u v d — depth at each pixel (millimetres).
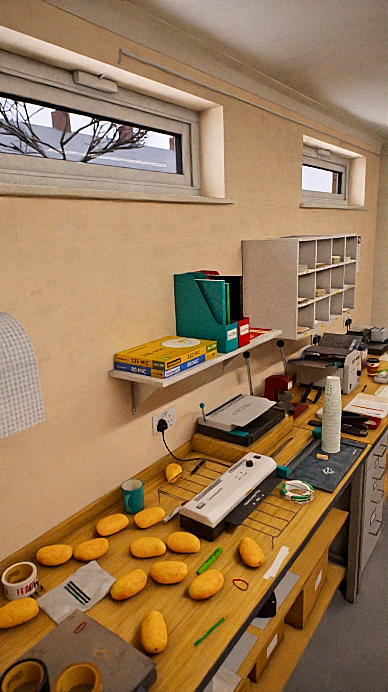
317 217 3047
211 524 1440
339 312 2756
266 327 2310
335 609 2235
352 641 2060
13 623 1155
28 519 1433
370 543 2462
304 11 1545
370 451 2039
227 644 1101
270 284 2244
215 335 1815
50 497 1493
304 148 3068
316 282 2568
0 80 1351
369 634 2091
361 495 2135
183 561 1383
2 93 1372
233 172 2158
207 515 1451
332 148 3253
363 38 1789
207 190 2168
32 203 1319
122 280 1647
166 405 1941
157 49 1651
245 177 2250
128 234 1645
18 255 1302
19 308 1323
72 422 1532
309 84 2333
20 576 1339
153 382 1511
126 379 1587
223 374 2293
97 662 1018
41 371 1409
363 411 2421
